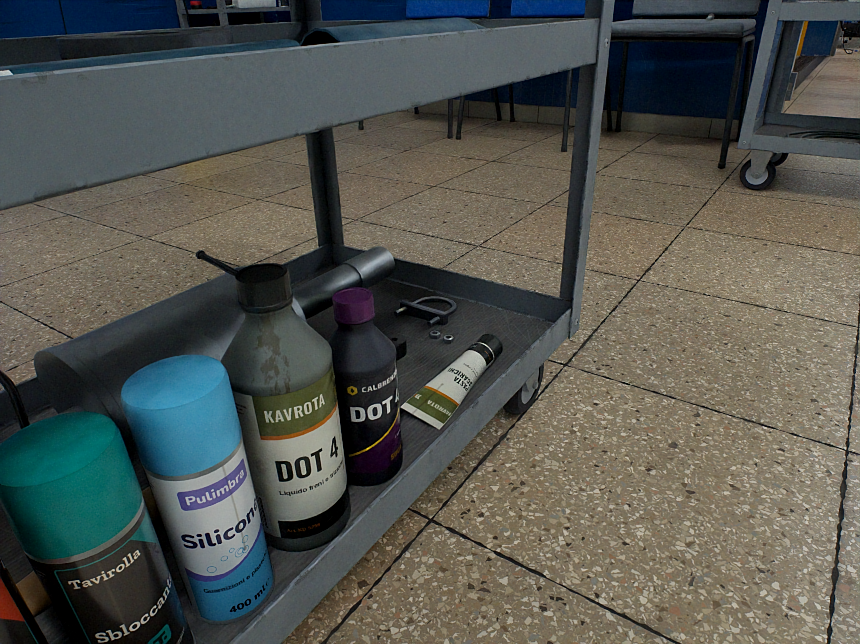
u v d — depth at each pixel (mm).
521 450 800
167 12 3045
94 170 234
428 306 887
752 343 1029
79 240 1582
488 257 1404
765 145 1727
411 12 2898
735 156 2225
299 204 1818
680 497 717
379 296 921
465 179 2025
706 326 1086
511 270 1333
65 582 322
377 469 550
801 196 1768
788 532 666
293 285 966
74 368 550
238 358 419
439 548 659
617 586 611
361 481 554
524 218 1648
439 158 2308
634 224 1583
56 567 316
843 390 901
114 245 1541
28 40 581
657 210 1683
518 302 853
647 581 615
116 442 322
